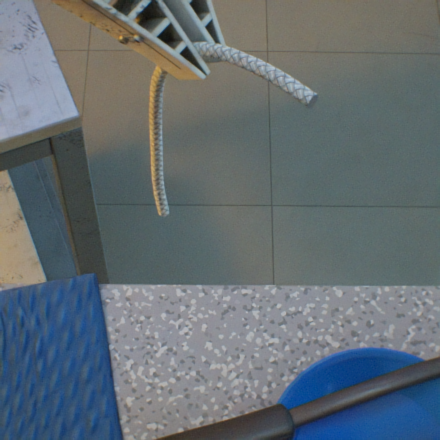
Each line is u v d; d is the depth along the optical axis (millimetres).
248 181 1641
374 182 1642
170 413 495
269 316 521
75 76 1744
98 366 505
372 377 493
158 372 506
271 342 514
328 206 1619
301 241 1587
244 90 1731
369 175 1648
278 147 1674
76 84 1735
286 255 1575
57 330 512
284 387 502
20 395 496
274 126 1694
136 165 1654
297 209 1616
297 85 305
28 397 496
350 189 1635
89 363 505
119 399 498
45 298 521
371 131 1691
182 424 492
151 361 508
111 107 1711
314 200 1624
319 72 1752
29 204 1359
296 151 1670
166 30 328
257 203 1620
